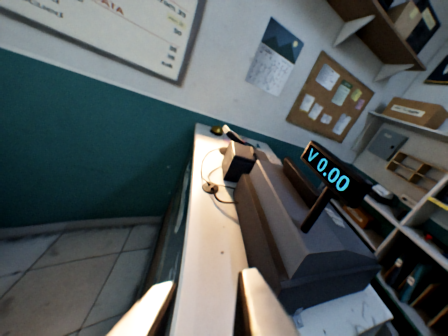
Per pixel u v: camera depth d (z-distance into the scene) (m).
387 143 1.747
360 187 0.285
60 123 0.908
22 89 0.827
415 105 1.468
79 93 0.879
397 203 1.535
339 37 1.227
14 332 0.853
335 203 1.798
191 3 0.870
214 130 1.072
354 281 0.466
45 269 0.998
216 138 1.040
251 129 1.317
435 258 1.138
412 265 1.393
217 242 0.445
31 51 0.790
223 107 1.159
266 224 0.438
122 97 0.937
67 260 1.041
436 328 1.247
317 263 0.356
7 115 0.851
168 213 1.180
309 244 0.343
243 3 0.952
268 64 1.142
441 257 1.154
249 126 1.301
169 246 0.752
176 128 1.104
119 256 1.116
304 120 1.468
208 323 0.320
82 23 0.788
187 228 0.456
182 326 0.305
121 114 0.968
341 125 1.674
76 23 0.784
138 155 1.093
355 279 0.463
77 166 1.011
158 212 1.333
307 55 1.225
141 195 1.220
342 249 0.379
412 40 1.378
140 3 0.814
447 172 1.290
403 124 1.527
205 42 0.961
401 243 1.481
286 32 1.098
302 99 1.363
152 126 1.048
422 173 1.485
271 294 0.062
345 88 1.481
